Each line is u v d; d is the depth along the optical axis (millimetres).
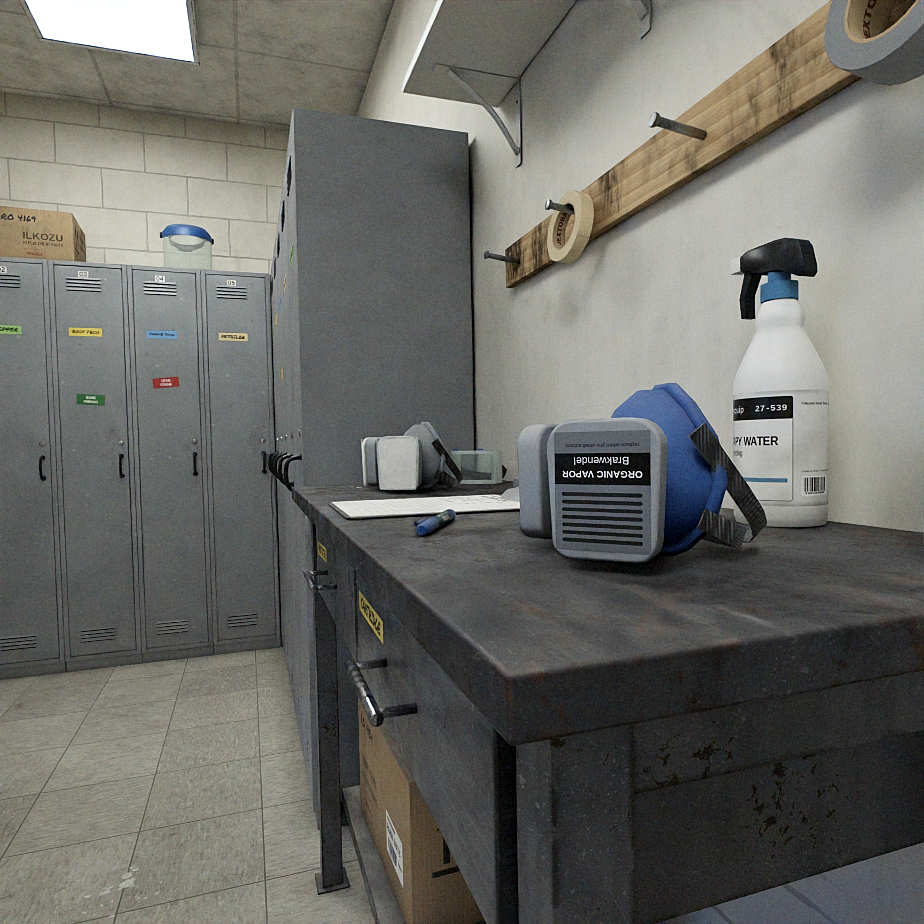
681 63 907
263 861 1511
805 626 302
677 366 936
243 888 1420
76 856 1543
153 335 2893
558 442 442
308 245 1579
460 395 1717
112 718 2334
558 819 298
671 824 394
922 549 498
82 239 3076
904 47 520
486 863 382
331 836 1412
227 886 1427
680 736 328
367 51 2818
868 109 641
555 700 254
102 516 2850
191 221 3366
